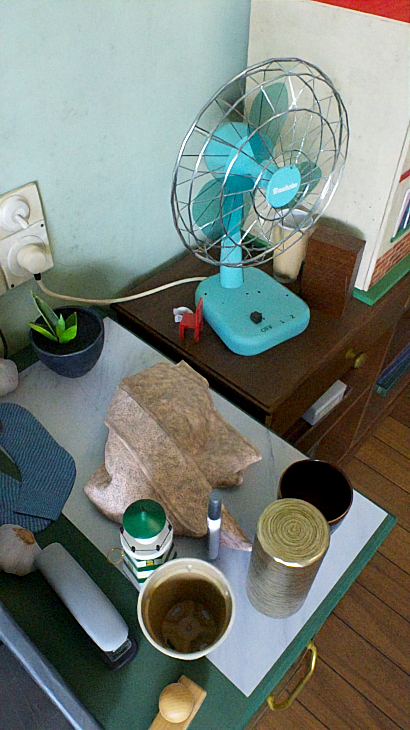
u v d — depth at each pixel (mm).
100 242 912
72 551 630
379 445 1652
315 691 1190
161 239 1029
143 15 741
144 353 852
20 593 595
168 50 806
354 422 1457
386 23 697
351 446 1548
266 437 744
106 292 989
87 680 536
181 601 587
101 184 847
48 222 808
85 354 754
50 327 765
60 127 737
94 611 527
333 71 785
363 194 866
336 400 1231
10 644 475
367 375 1326
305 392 923
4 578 607
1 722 469
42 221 778
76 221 848
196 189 1030
